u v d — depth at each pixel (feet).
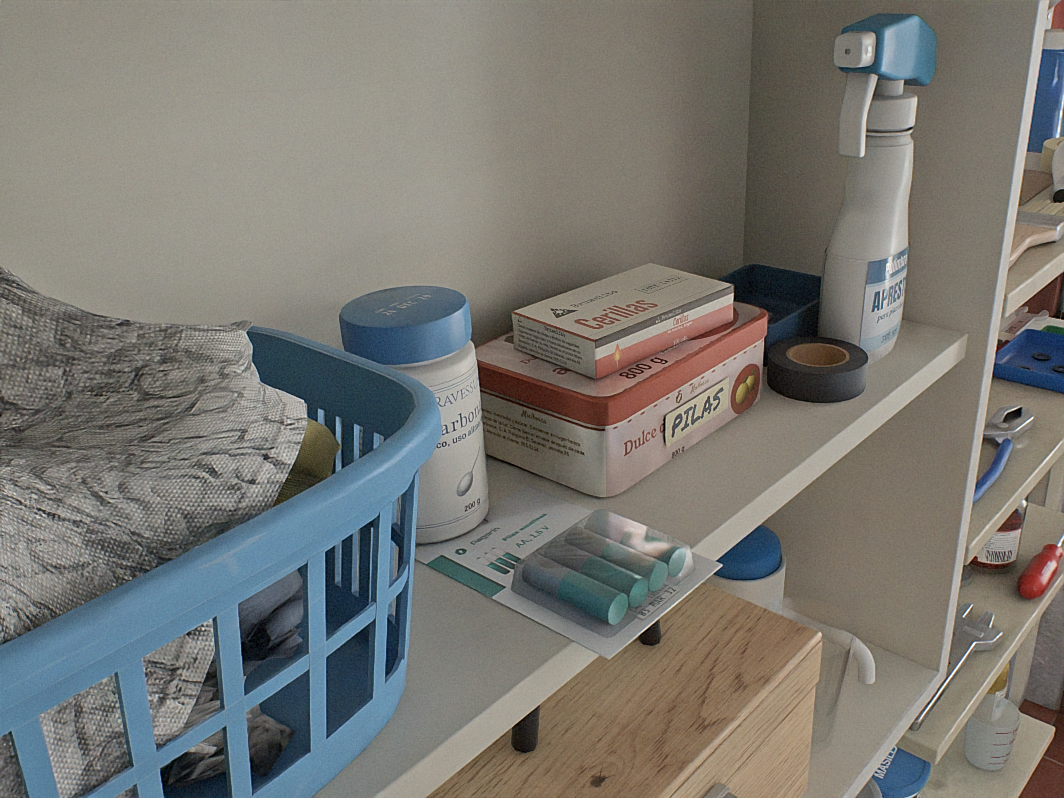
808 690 2.194
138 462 0.903
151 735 0.954
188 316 1.502
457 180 1.836
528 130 1.941
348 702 1.295
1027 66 2.059
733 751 1.971
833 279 2.126
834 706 2.594
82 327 0.904
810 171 2.451
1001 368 3.563
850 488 2.680
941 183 2.253
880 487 2.619
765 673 2.062
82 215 1.349
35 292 0.894
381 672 1.214
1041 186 3.239
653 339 1.793
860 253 2.085
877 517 2.655
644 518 1.679
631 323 1.752
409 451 1.108
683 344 1.843
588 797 1.794
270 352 1.418
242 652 1.187
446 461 1.579
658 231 2.345
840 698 2.399
